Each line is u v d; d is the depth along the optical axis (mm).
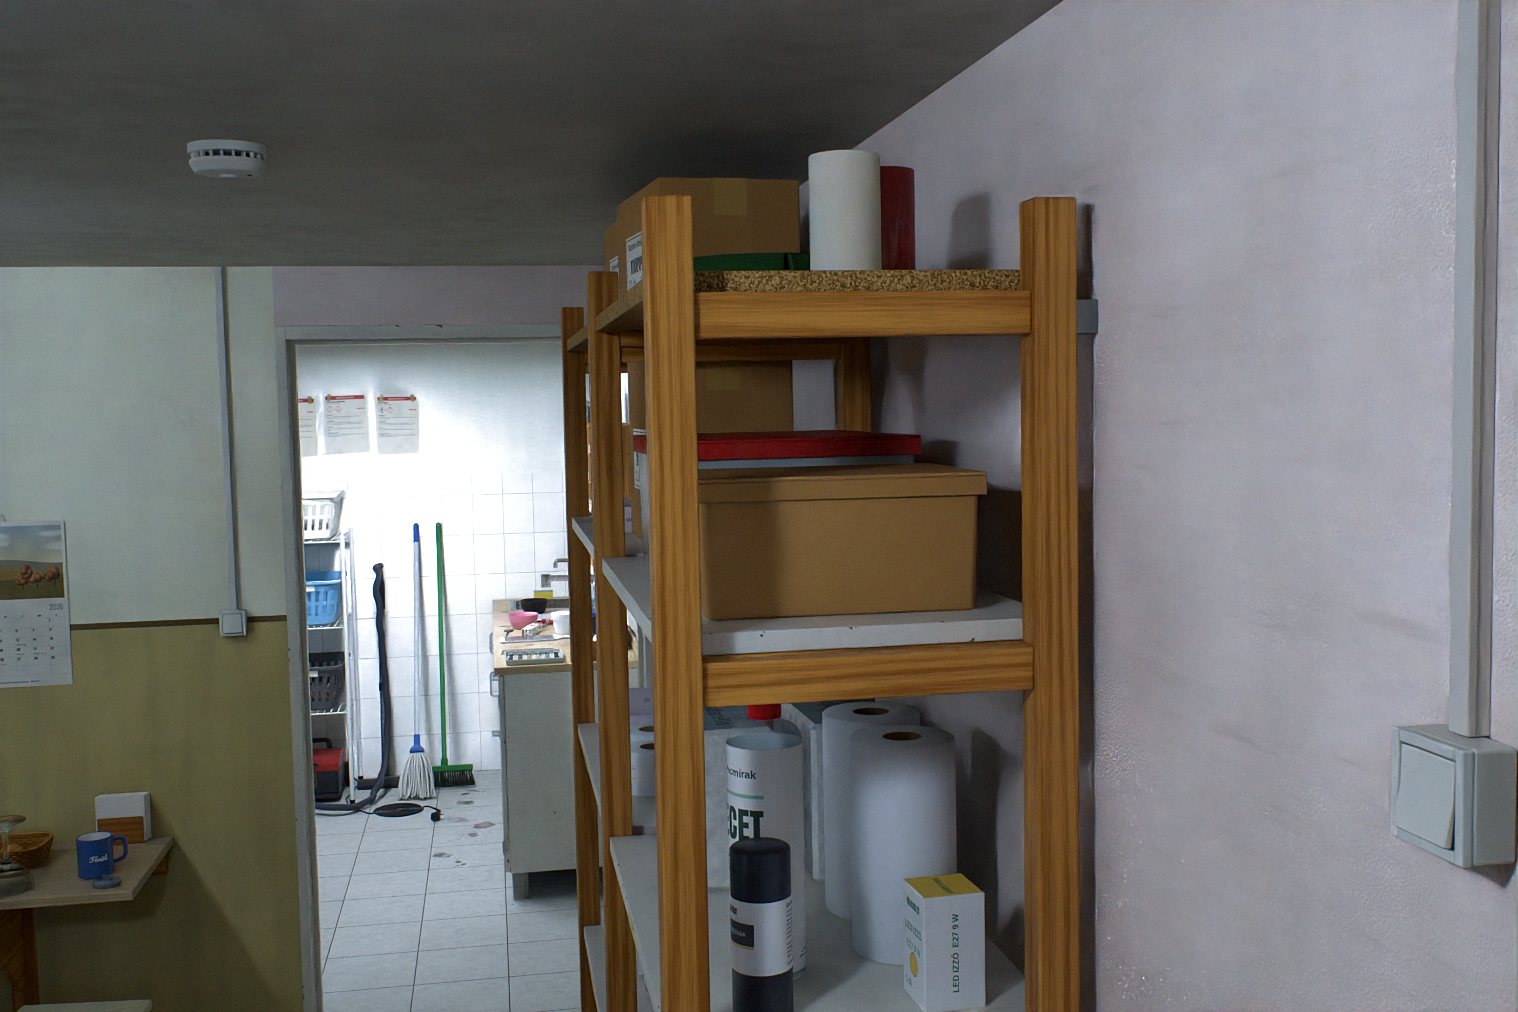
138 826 3770
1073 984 1356
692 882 1286
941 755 1527
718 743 1761
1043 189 1445
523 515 7456
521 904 5481
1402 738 842
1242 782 1095
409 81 1668
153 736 3817
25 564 3731
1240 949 1106
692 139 2074
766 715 1482
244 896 3885
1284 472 1023
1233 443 1092
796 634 1331
